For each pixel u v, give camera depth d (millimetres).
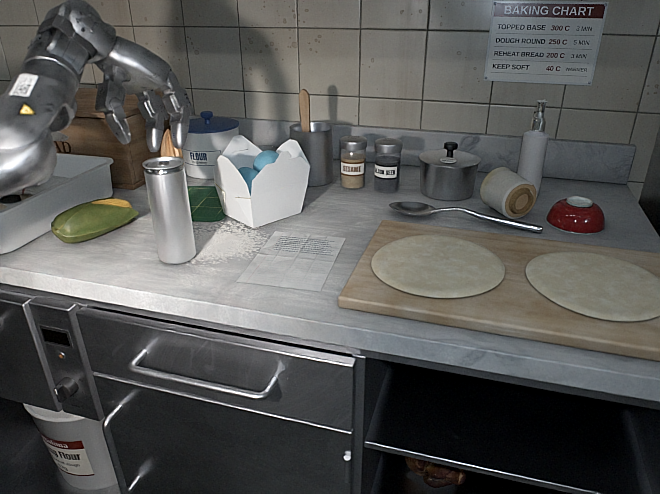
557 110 1109
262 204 897
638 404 616
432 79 1156
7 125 500
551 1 1021
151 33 1302
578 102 1090
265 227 920
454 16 1087
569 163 1126
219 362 764
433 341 623
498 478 969
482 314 640
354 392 722
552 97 1101
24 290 853
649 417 750
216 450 860
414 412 837
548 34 1048
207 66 1297
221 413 814
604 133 1102
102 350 831
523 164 1019
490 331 631
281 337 733
